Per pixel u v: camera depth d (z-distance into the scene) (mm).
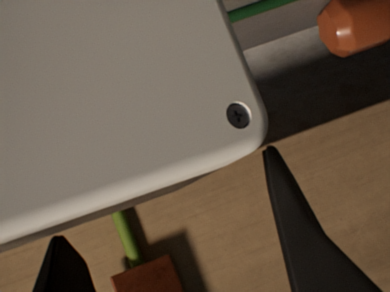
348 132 502
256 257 481
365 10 452
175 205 478
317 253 152
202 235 478
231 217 482
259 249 482
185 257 474
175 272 458
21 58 153
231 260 478
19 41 154
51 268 189
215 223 480
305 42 587
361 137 503
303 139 497
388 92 591
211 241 478
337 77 586
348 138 501
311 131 498
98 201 154
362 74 590
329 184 495
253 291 477
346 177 497
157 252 472
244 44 493
